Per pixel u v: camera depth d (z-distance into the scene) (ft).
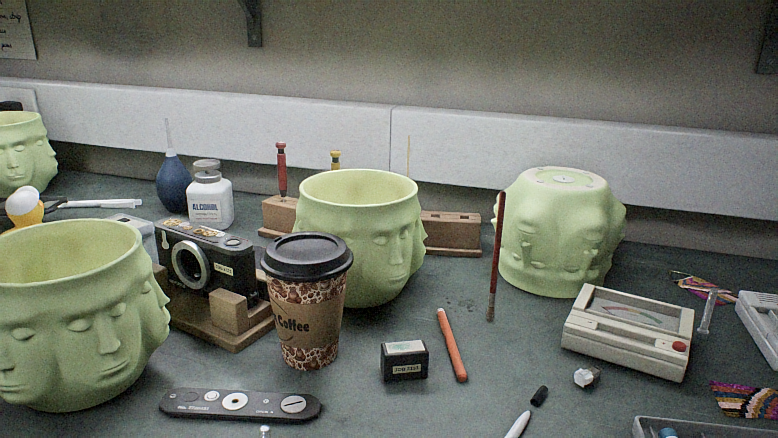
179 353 1.786
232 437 1.452
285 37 2.853
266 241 2.608
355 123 2.743
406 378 1.676
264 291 1.927
